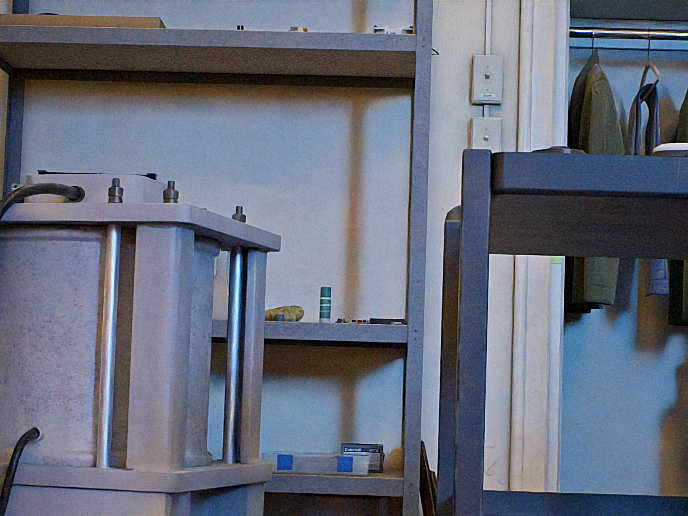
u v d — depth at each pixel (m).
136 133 4.159
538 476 4.038
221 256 4.124
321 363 4.092
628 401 4.820
